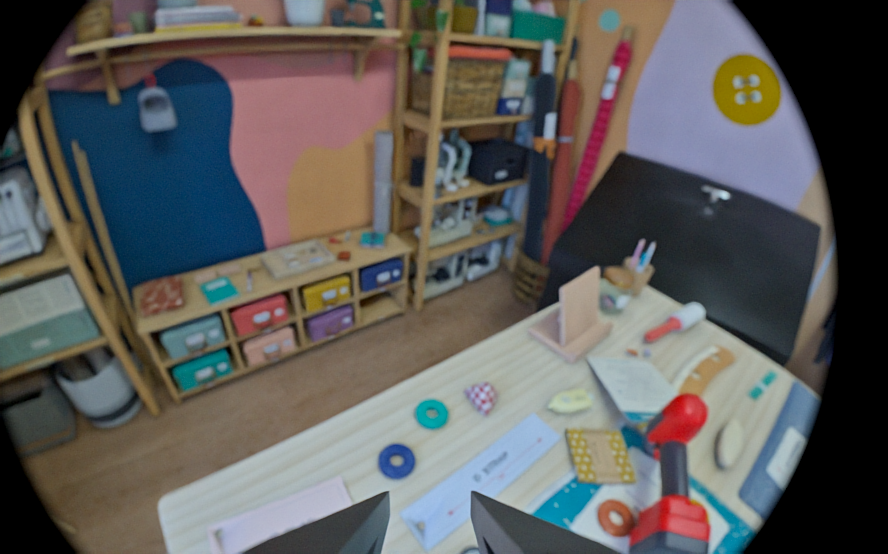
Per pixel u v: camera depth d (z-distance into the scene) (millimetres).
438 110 1612
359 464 568
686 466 468
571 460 589
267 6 1324
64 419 1369
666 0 1515
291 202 1825
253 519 485
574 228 1529
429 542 479
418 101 1786
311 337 1949
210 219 1636
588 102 2042
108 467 1349
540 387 713
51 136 1077
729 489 536
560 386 717
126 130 1269
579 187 2119
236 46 1257
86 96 1132
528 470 573
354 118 1786
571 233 1521
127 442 1453
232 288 1587
